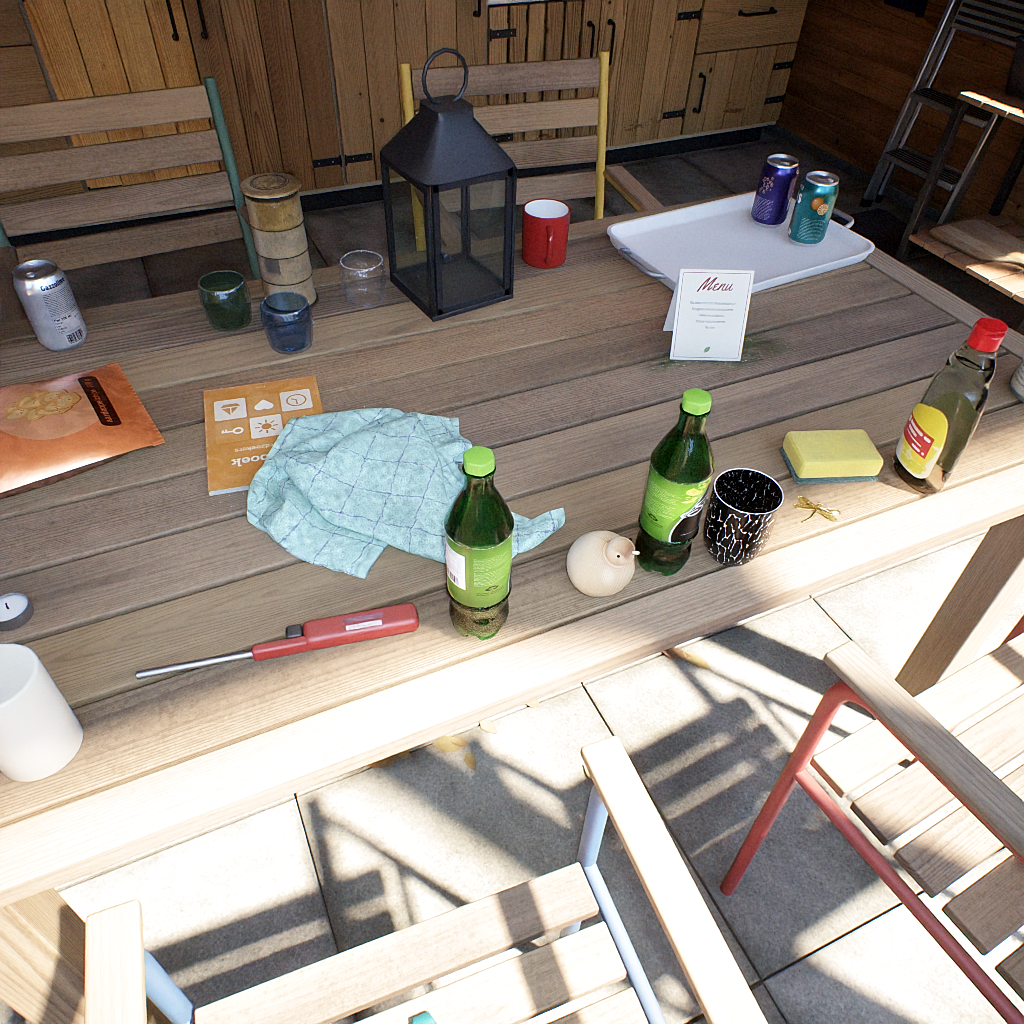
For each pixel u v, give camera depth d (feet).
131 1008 2.151
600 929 2.999
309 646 2.622
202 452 3.350
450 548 2.397
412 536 2.913
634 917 4.436
